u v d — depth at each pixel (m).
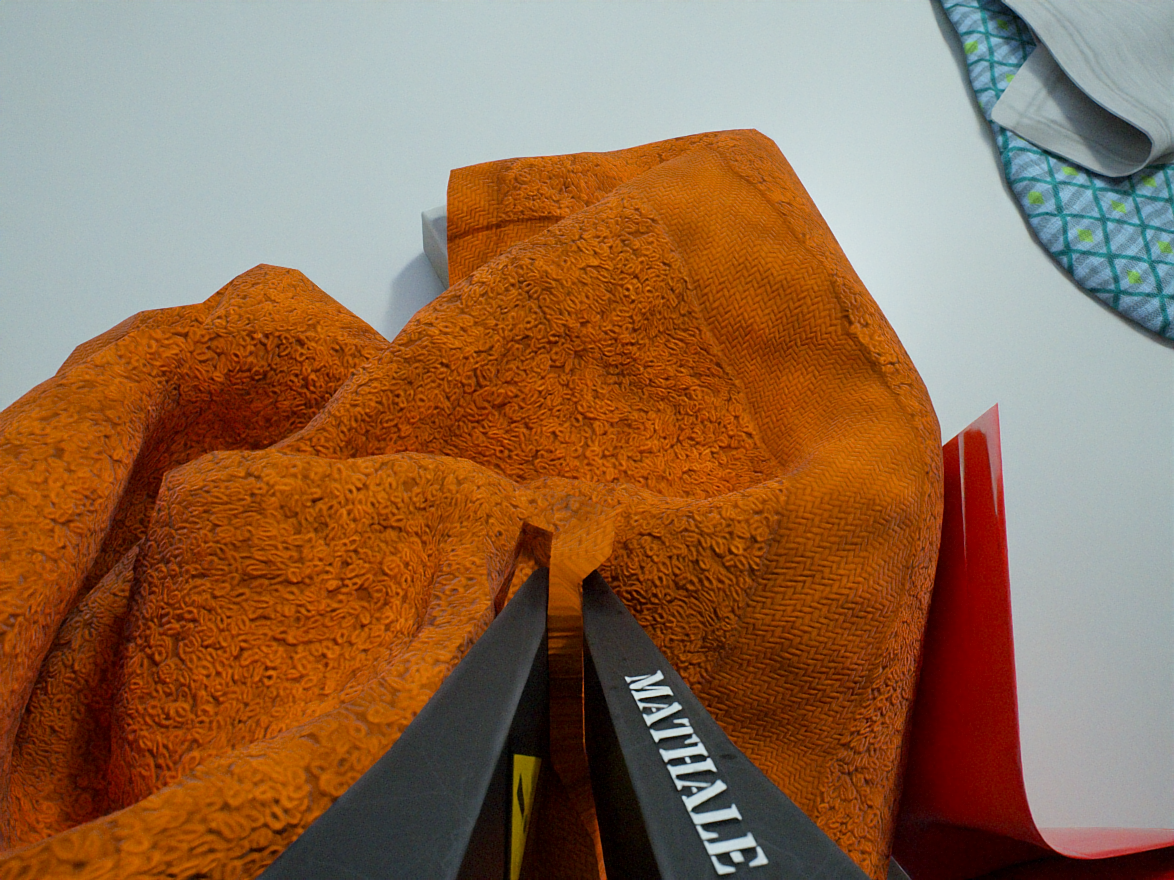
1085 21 0.226
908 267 0.198
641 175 0.143
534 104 0.204
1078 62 0.223
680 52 0.220
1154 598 0.169
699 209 0.136
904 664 0.119
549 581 0.094
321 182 0.184
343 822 0.064
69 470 0.091
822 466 0.117
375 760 0.076
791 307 0.132
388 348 0.122
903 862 0.139
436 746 0.072
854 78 0.225
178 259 0.170
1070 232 0.206
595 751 0.090
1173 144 0.212
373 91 0.198
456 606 0.096
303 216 0.179
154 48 0.194
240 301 0.144
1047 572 0.168
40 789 0.105
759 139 0.166
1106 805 0.149
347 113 0.194
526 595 0.099
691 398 0.133
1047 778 0.150
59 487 0.089
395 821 0.064
